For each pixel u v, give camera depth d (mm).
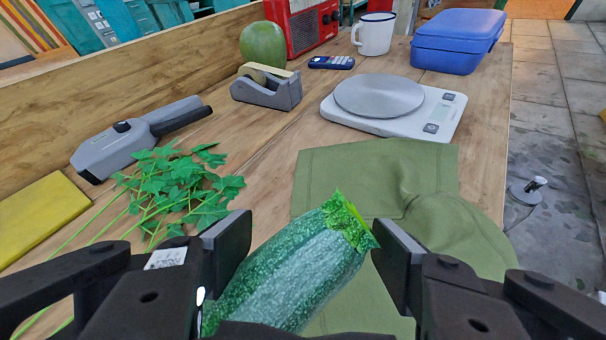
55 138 319
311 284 77
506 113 314
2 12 4372
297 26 520
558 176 1186
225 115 400
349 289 174
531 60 2181
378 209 223
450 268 54
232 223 80
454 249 186
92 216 262
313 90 431
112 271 52
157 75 401
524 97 1743
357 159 278
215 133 361
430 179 243
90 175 286
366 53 522
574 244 935
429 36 398
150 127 346
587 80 1819
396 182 234
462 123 309
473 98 350
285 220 229
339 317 162
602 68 1929
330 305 168
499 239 189
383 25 469
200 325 55
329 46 611
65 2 3671
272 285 74
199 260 52
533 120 1535
